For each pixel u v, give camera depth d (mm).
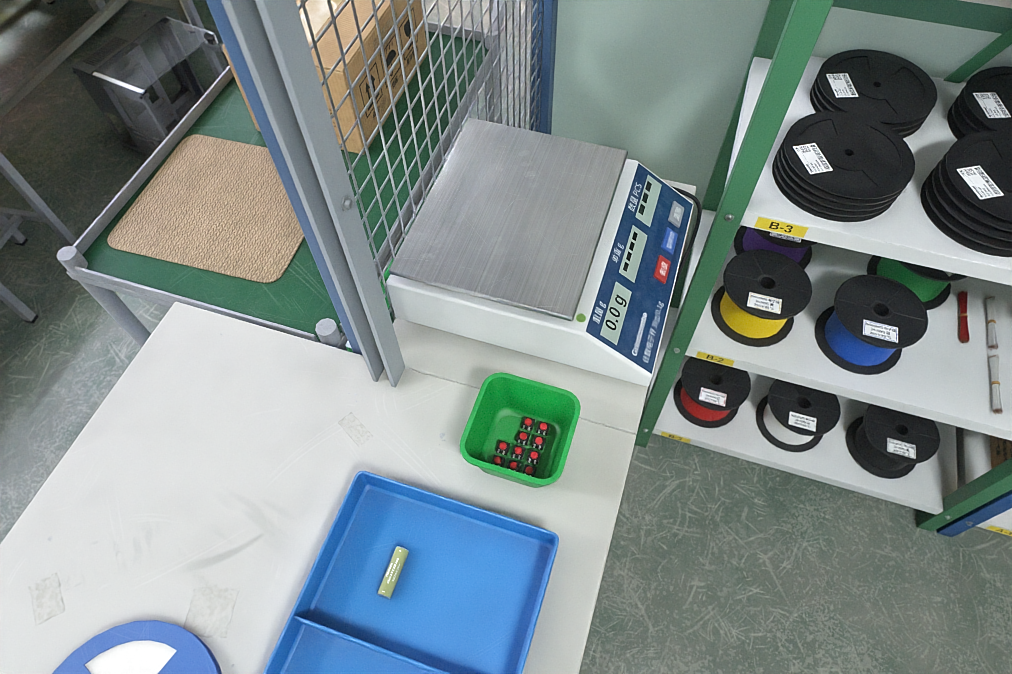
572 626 644
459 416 765
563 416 737
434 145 1093
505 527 686
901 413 1493
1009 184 881
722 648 1443
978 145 925
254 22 413
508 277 739
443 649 631
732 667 1423
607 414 763
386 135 1108
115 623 653
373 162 1075
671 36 1206
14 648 643
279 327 886
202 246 984
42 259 2064
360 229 581
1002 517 1464
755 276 1235
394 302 792
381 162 1075
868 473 1523
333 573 671
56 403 1794
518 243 764
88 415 1773
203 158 1084
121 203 1030
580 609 652
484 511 665
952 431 1574
